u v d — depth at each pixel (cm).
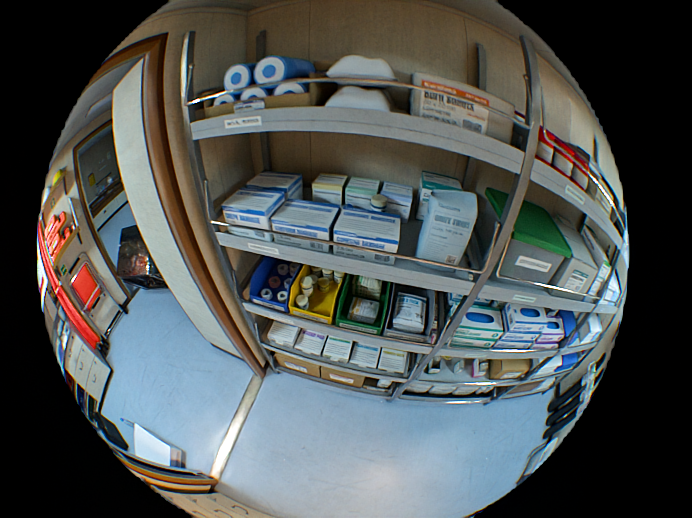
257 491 76.6
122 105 43.5
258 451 106.2
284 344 122.3
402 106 69.3
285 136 90.7
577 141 38.6
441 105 35.5
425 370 111.3
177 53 34.9
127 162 63.1
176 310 193.2
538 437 64.3
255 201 70.2
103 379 93.8
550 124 45.5
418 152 80.2
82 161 222.2
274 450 108.8
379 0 39.7
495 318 76.4
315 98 45.4
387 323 93.9
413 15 41.6
